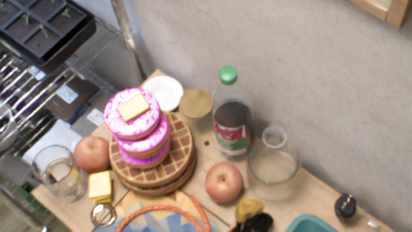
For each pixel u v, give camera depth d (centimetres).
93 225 114.9
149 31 125.1
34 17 123.8
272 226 111.3
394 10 64.6
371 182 105.0
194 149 117.5
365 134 93.6
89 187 116.6
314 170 119.1
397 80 77.1
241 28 96.0
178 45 119.8
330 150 106.9
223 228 112.0
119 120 101.4
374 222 102.6
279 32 88.7
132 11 123.4
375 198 108.9
